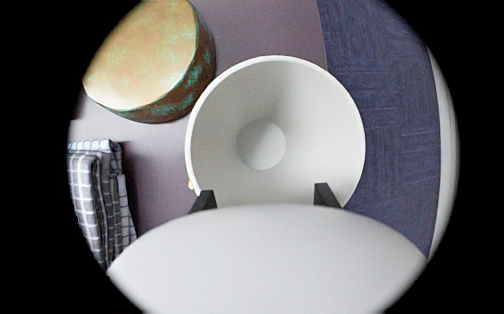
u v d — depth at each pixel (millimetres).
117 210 143
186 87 136
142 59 121
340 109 81
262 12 168
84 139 161
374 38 1092
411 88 1155
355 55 1090
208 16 163
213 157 98
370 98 1127
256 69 73
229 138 140
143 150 169
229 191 97
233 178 118
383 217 1224
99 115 161
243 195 105
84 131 160
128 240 156
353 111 74
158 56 123
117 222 143
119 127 165
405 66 1135
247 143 174
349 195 77
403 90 1149
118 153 162
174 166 174
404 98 1155
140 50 120
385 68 1120
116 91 121
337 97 77
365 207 1198
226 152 131
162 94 126
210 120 84
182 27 122
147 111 132
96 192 122
